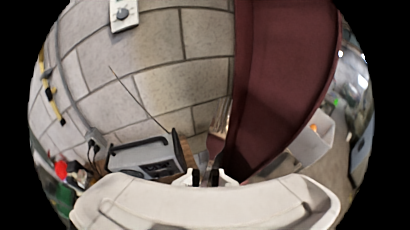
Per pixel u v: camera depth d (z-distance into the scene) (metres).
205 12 0.251
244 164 0.766
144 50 0.263
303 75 0.218
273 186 0.058
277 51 0.279
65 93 0.155
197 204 0.052
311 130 0.463
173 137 0.329
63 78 0.117
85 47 0.140
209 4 0.231
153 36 0.248
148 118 0.419
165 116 0.446
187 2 0.208
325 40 0.082
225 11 0.265
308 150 0.500
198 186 0.104
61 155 0.204
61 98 0.146
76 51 0.121
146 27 0.219
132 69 0.281
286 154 1.168
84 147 0.312
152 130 0.458
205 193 0.063
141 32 0.222
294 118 0.302
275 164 1.097
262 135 0.510
